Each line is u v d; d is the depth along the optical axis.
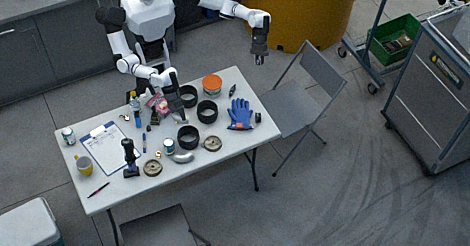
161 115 3.280
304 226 3.697
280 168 3.860
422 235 3.692
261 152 4.026
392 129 4.190
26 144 3.989
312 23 4.305
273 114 3.680
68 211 3.696
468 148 3.629
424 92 3.522
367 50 4.203
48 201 3.733
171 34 4.364
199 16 4.661
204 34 4.694
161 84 2.867
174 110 2.964
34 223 3.254
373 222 3.734
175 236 3.151
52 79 4.128
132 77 4.390
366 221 3.736
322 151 4.051
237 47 4.622
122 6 2.970
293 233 3.665
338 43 4.693
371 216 3.759
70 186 3.805
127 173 3.009
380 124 4.213
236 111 3.267
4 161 3.900
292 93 3.791
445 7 4.891
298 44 4.500
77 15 3.768
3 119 4.108
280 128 3.616
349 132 4.159
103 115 3.264
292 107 3.721
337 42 4.699
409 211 3.792
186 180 3.867
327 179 3.915
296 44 4.501
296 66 4.523
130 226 3.175
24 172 3.855
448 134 3.458
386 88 4.423
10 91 4.021
